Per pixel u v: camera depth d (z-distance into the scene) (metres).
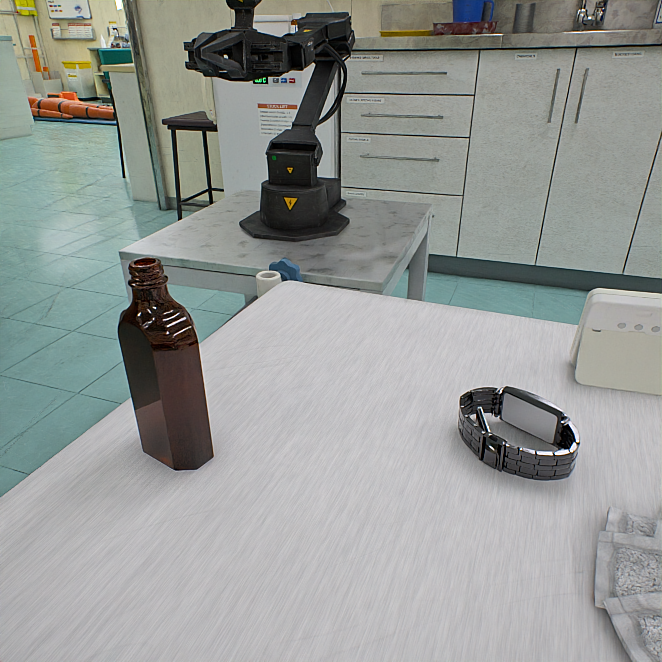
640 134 1.798
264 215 1.051
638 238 1.936
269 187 1.018
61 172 4.175
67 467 0.406
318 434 0.438
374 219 1.115
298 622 0.297
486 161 1.996
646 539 0.319
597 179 1.898
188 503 0.373
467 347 0.561
